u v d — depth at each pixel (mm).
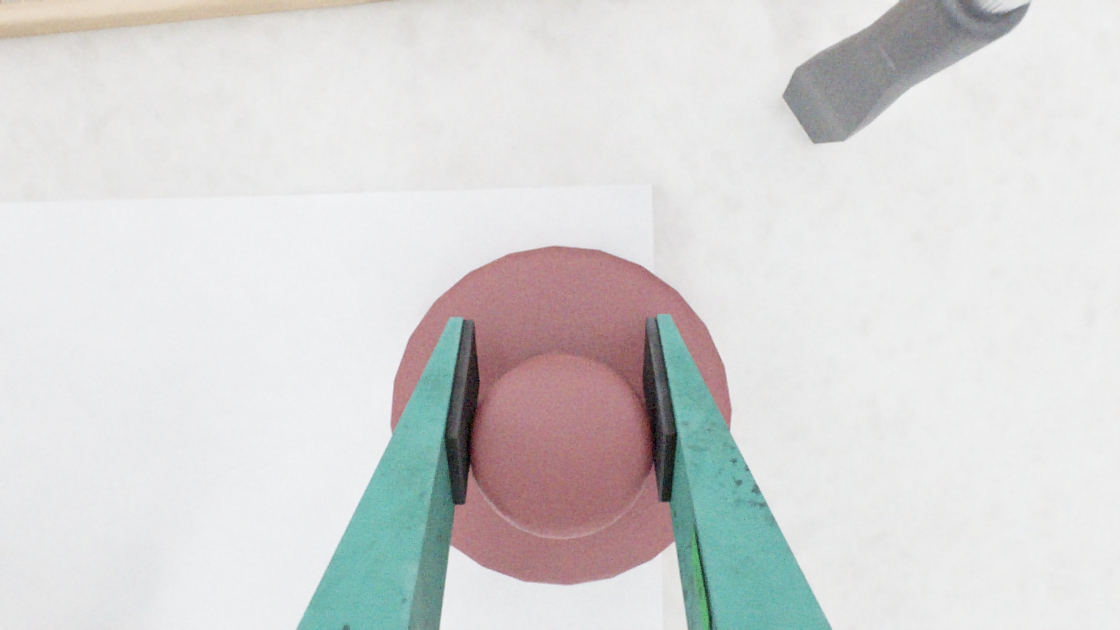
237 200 180
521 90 180
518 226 181
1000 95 180
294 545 184
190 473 183
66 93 180
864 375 183
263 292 181
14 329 181
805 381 183
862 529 185
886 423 184
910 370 183
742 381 183
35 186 180
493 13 179
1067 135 181
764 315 182
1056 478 184
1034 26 180
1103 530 185
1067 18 180
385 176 181
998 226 182
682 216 181
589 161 181
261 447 183
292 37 179
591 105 180
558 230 181
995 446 184
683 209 181
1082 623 186
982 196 181
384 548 105
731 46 180
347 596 99
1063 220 182
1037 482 184
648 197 180
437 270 181
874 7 179
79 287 181
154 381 182
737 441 184
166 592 184
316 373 182
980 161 181
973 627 186
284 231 180
